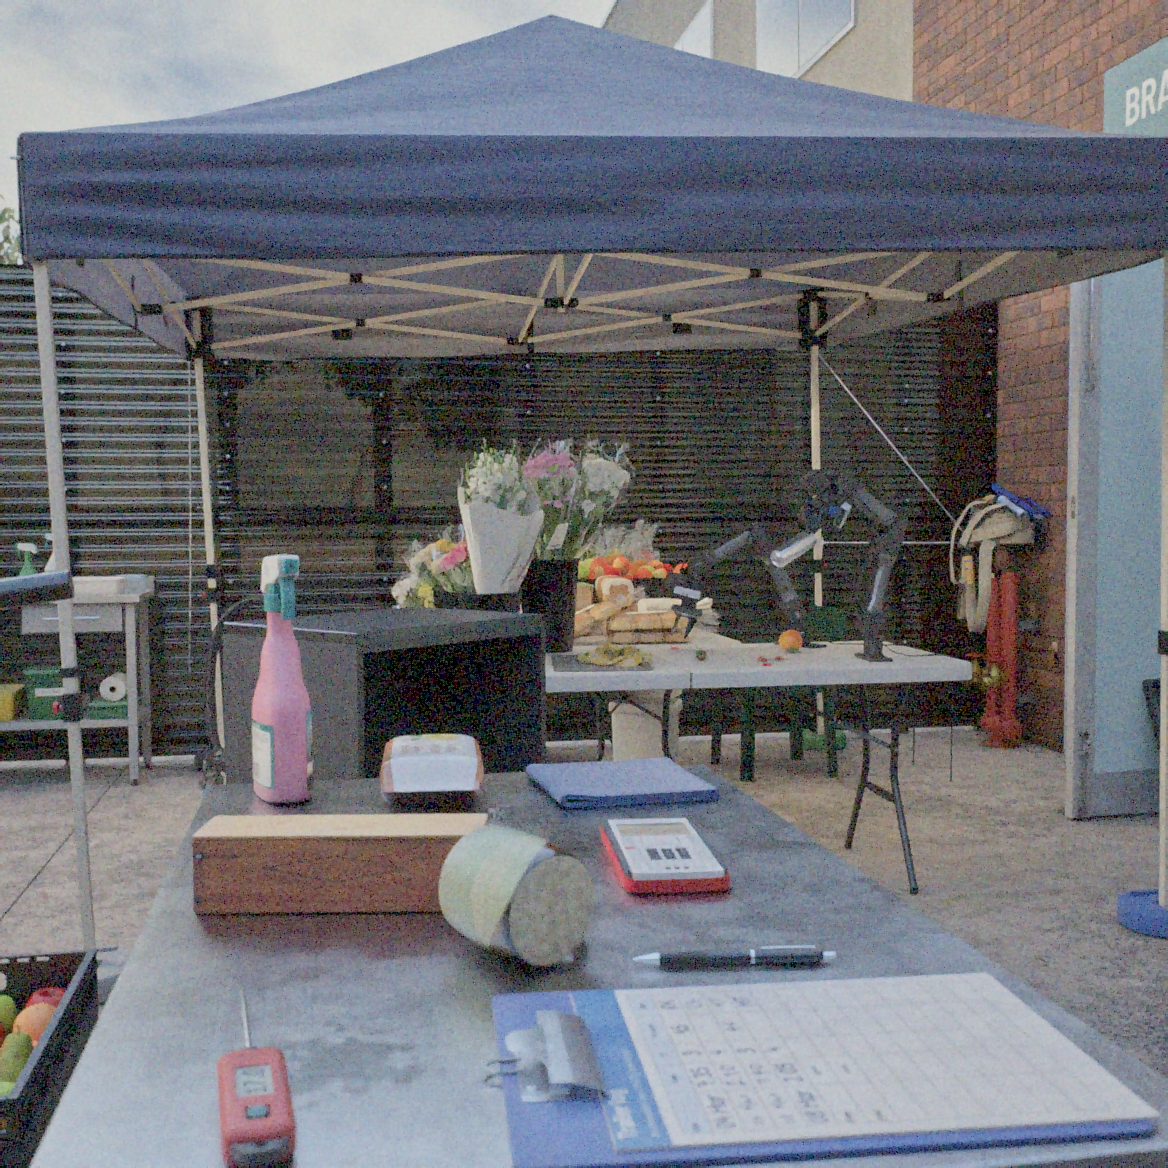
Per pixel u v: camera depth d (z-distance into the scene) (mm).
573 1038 753
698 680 3916
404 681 3541
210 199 3209
